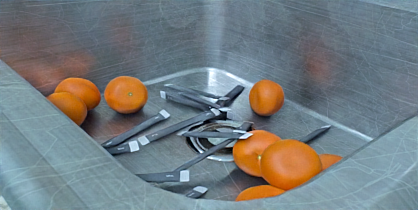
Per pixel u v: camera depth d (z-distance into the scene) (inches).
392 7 16.12
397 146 6.74
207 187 14.77
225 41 23.60
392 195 5.65
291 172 12.98
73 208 4.98
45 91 18.66
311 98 20.18
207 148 17.00
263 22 21.15
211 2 22.74
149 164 15.81
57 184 5.37
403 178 5.98
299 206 5.28
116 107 18.51
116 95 18.23
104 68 20.24
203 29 23.44
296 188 5.63
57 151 6.07
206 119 19.23
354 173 6.00
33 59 17.67
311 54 19.46
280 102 18.77
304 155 13.26
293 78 20.68
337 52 18.40
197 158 14.87
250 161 14.66
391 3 16.25
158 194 5.34
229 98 20.55
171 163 15.95
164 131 17.57
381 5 16.40
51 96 16.60
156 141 17.29
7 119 6.81
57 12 17.52
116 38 19.99
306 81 20.12
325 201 5.40
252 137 14.84
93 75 19.99
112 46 20.03
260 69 22.23
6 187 5.30
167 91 21.72
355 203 5.41
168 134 17.63
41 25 17.30
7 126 6.58
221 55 24.10
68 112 16.68
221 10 22.87
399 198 5.68
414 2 16.53
